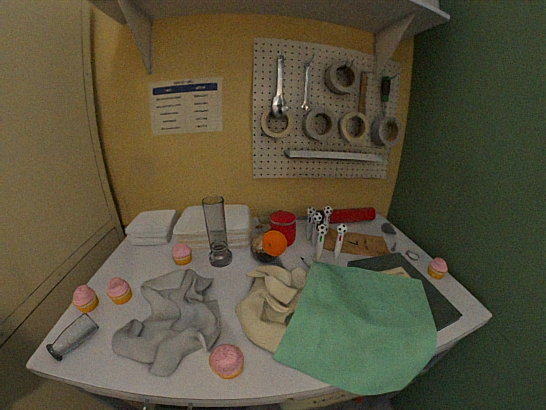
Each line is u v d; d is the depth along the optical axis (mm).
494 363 317
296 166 752
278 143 707
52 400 231
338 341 313
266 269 499
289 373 280
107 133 605
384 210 926
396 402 664
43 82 293
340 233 546
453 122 513
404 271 499
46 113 322
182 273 481
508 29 259
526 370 233
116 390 205
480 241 438
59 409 237
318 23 555
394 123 643
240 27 535
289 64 594
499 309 347
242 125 683
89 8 360
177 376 255
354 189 852
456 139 512
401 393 651
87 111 475
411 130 723
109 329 307
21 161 270
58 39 298
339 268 533
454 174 535
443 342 297
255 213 835
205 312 373
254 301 402
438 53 502
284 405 515
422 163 683
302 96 647
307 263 562
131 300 391
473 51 376
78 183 468
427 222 668
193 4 429
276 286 425
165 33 502
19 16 183
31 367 180
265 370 285
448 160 556
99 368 229
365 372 270
